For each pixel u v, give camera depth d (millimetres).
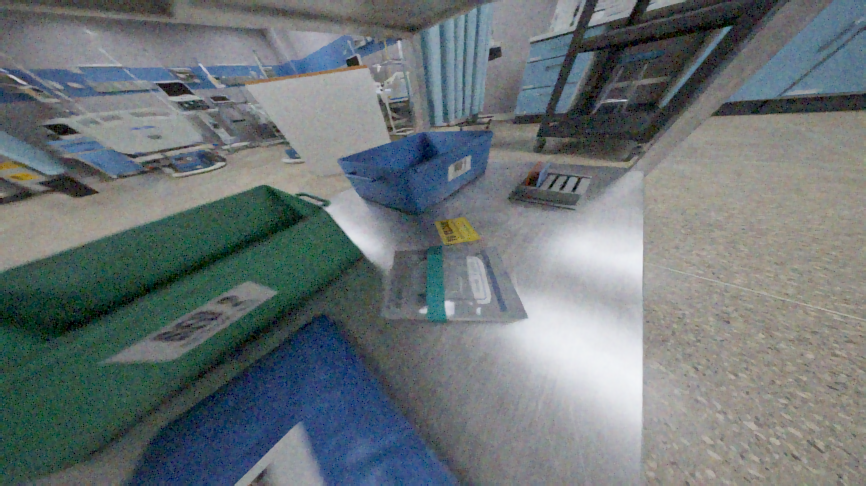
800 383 288
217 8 269
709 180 765
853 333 327
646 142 910
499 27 2080
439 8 399
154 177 2746
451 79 1275
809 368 300
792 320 353
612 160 1053
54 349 120
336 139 1375
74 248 243
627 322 194
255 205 372
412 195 372
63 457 152
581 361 173
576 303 217
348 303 259
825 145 868
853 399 269
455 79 1355
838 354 308
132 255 282
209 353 202
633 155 955
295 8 312
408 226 395
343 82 1132
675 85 1479
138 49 3054
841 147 835
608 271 245
